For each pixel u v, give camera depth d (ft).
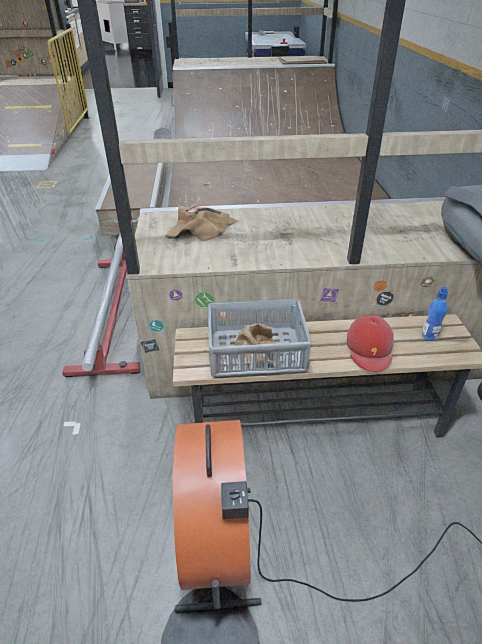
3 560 5.348
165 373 6.960
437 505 5.852
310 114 16.609
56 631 4.782
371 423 6.880
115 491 6.029
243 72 16.843
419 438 6.663
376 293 6.336
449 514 5.757
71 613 4.913
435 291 6.392
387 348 5.750
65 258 10.690
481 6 8.040
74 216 12.415
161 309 6.228
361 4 14.038
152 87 24.544
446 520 5.696
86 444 6.613
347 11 15.415
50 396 7.338
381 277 6.178
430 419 6.933
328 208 7.393
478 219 5.928
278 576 5.194
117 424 6.892
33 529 5.635
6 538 5.550
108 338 8.141
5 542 5.512
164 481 6.140
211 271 5.938
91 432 6.779
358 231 5.756
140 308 6.192
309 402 7.210
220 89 16.741
